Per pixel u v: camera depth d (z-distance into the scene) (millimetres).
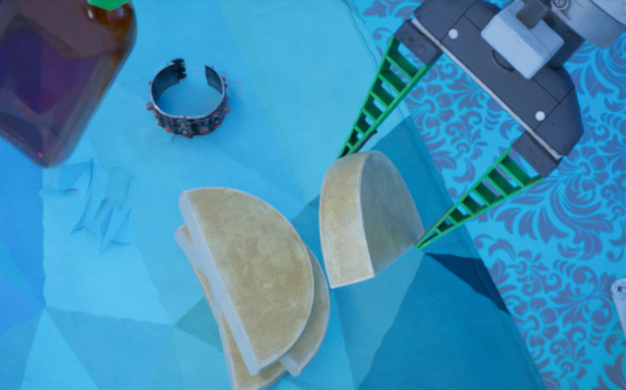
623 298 844
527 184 638
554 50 549
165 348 819
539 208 872
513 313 842
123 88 890
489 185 877
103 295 830
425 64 638
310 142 881
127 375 811
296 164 874
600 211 874
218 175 868
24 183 858
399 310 838
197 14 916
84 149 870
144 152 871
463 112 897
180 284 836
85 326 822
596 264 858
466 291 845
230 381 813
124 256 842
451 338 832
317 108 891
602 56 922
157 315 827
